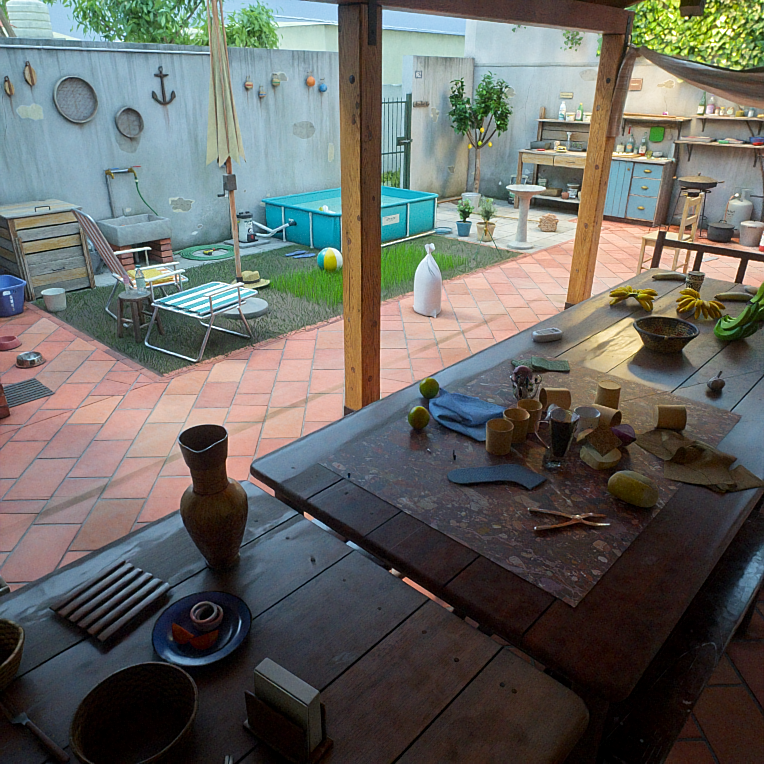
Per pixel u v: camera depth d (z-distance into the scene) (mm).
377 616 1354
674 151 8505
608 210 8908
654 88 8467
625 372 2454
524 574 1448
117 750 1075
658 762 1406
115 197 6605
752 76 4014
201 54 6824
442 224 8707
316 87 8045
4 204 5791
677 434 2006
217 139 4791
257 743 1094
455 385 2340
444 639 1301
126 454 3373
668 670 1624
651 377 2415
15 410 3799
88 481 3141
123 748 1078
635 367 2498
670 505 1690
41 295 5671
